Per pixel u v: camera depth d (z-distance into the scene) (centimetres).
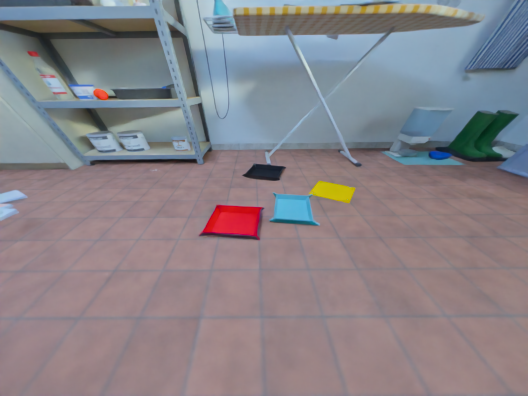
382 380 34.3
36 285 51.7
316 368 35.8
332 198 89.5
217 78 121.5
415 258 58.3
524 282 50.8
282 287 50.4
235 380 34.5
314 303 46.5
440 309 45.0
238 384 34.0
